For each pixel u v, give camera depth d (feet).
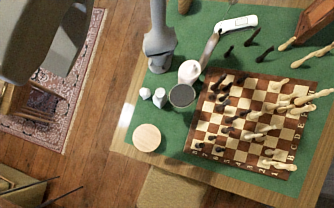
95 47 4.660
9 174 4.436
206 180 1.564
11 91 3.124
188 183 2.510
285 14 1.460
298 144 1.361
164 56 1.488
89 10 0.366
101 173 4.455
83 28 0.387
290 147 1.374
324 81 1.371
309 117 1.386
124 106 1.797
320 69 1.381
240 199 3.620
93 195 4.486
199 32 1.634
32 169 5.017
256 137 1.328
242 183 1.489
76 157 4.663
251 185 1.471
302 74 1.411
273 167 1.397
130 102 1.782
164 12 1.057
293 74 1.427
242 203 3.608
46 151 4.920
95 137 4.543
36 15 0.198
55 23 0.243
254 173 1.468
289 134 1.379
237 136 1.474
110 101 4.478
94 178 4.500
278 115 1.404
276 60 1.462
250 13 1.529
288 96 1.328
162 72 1.690
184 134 1.629
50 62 0.436
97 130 4.537
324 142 1.356
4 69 0.216
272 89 1.423
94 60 4.650
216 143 1.514
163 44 1.314
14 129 5.228
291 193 1.395
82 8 0.344
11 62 0.215
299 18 1.397
